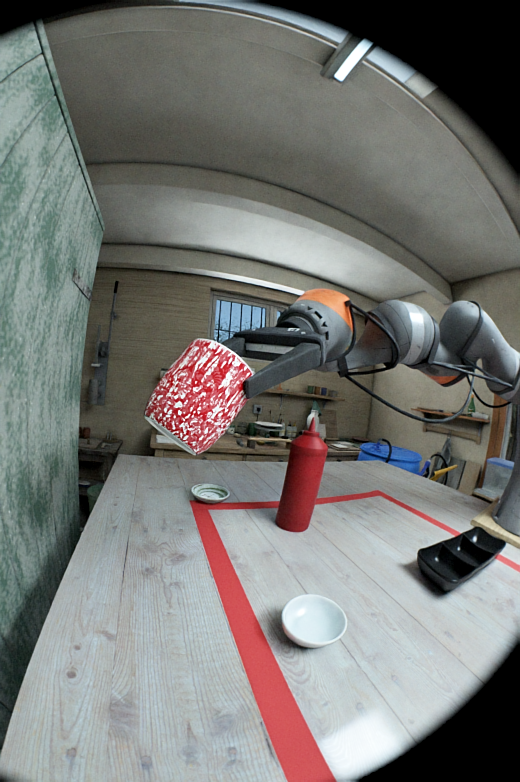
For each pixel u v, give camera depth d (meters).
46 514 0.427
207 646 0.196
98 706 0.103
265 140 0.739
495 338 0.221
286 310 0.375
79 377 0.611
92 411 2.374
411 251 1.184
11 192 0.181
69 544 0.558
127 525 0.455
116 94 0.480
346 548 0.374
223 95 0.484
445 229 0.726
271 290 2.387
